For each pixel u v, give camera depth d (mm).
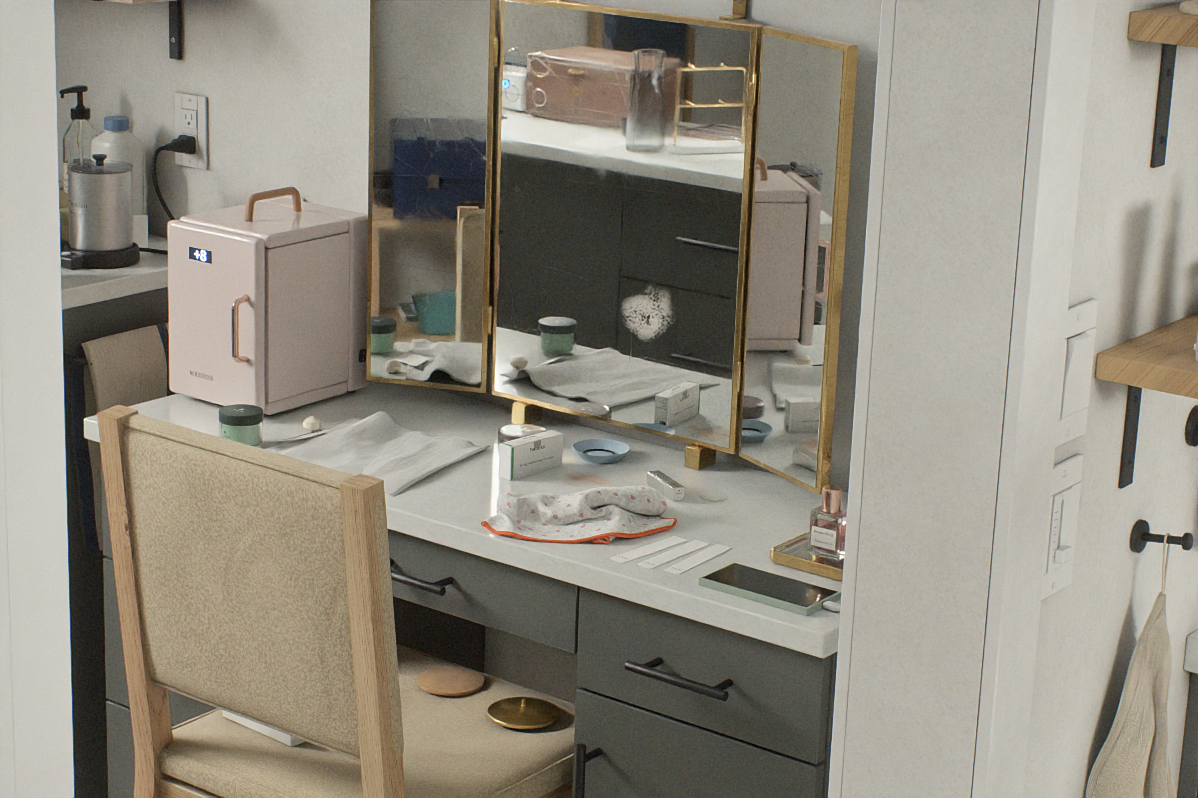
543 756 2999
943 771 1967
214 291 3368
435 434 3352
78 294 3522
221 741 3003
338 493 2640
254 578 2766
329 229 3411
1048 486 1928
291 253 3357
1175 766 2321
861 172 3062
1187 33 1884
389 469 3178
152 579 2885
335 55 3570
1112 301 1992
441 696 3166
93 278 3574
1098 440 2024
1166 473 2159
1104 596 2099
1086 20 1820
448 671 3227
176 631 2885
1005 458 1875
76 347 3546
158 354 3594
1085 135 1890
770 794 2786
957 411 1892
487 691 3179
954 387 1890
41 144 1101
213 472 2749
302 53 3610
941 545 1926
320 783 2888
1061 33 1790
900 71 1863
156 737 2985
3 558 1060
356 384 3522
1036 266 1833
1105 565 2088
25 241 1105
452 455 3241
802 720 2737
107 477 2872
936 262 1877
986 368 1869
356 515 2622
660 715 2868
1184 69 2018
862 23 3018
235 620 2816
